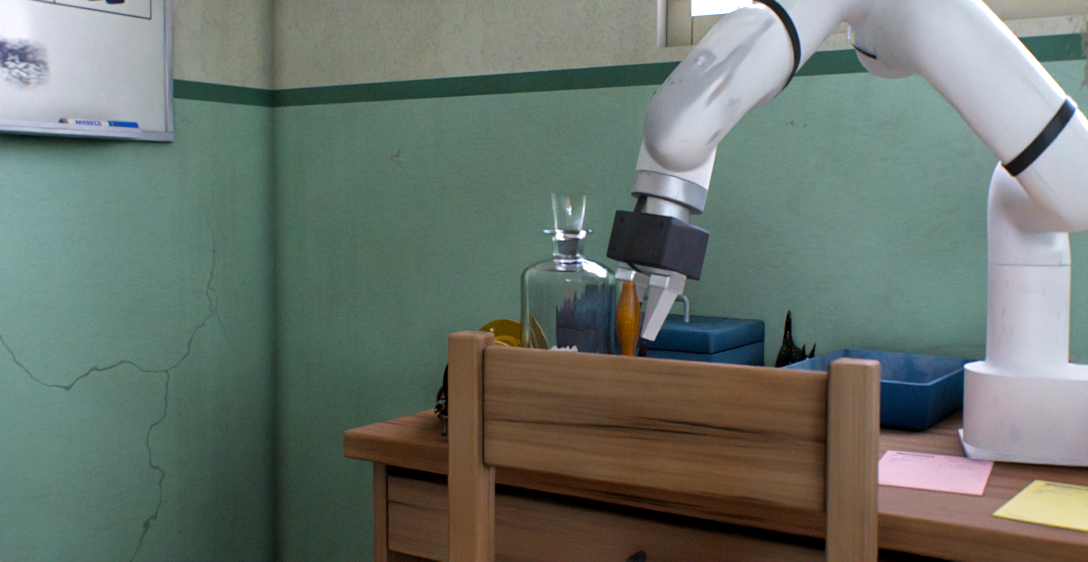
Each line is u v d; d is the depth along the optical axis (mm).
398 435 1269
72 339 1863
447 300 2002
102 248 1906
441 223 2002
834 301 1620
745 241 1691
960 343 1528
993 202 1182
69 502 1866
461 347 1076
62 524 1856
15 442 1782
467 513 1080
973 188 1511
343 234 2130
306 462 2206
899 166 1563
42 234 1812
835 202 1614
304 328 2195
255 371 2202
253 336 2195
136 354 1969
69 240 1853
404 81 2035
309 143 2169
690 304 1744
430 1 1996
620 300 1149
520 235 1911
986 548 915
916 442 1241
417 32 2015
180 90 2033
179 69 2030
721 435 957
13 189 1768
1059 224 1080
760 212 1676
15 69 1752
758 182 1676
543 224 1885
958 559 928
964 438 1204
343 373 2144
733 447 952
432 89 2002
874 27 1118
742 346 1504
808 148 1632
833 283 1620
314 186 2166
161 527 2024
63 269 1845
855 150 1595
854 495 894
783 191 1655
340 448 2156
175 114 2025
